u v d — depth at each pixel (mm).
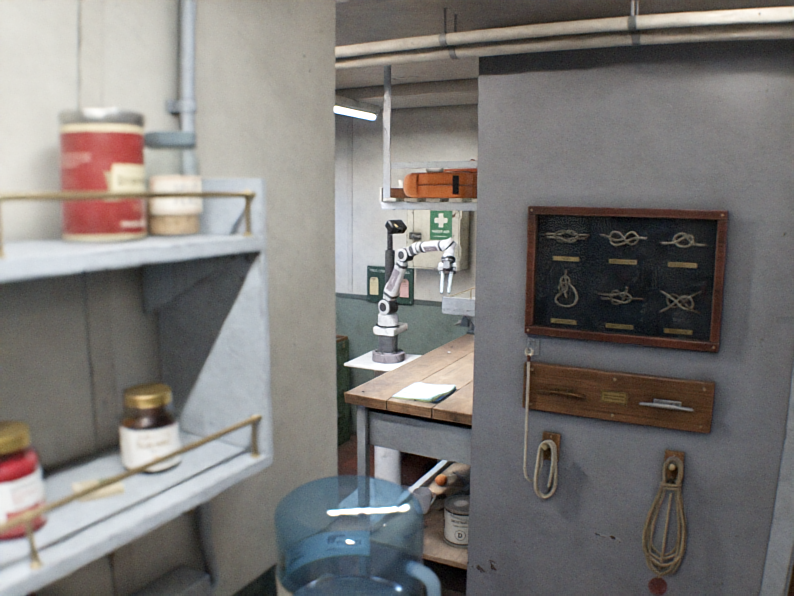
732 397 1887
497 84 2123
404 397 2600
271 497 1137
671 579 2025
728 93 1801
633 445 2044
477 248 2221
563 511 2178
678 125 1878
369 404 2623
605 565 2127
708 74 1820
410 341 4301
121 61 797
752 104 1774
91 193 571
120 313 828
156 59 848
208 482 730
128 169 666
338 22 2048
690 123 1861
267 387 810
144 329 866
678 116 1874
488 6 1857
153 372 884
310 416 1233
